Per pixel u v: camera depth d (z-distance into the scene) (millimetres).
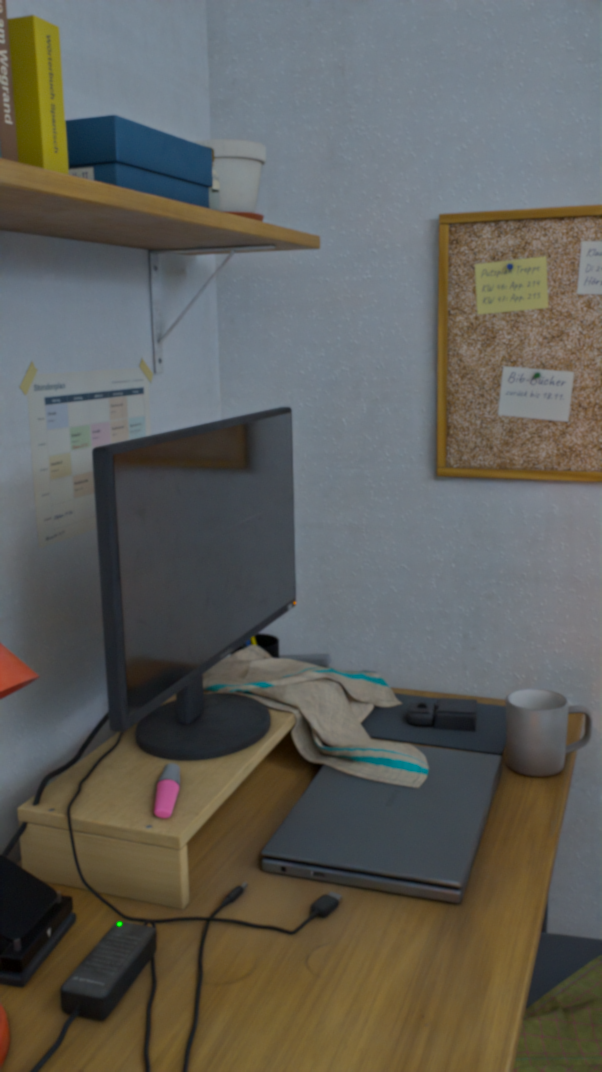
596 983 1265
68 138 1022
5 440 1133
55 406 1223
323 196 1550
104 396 1329
